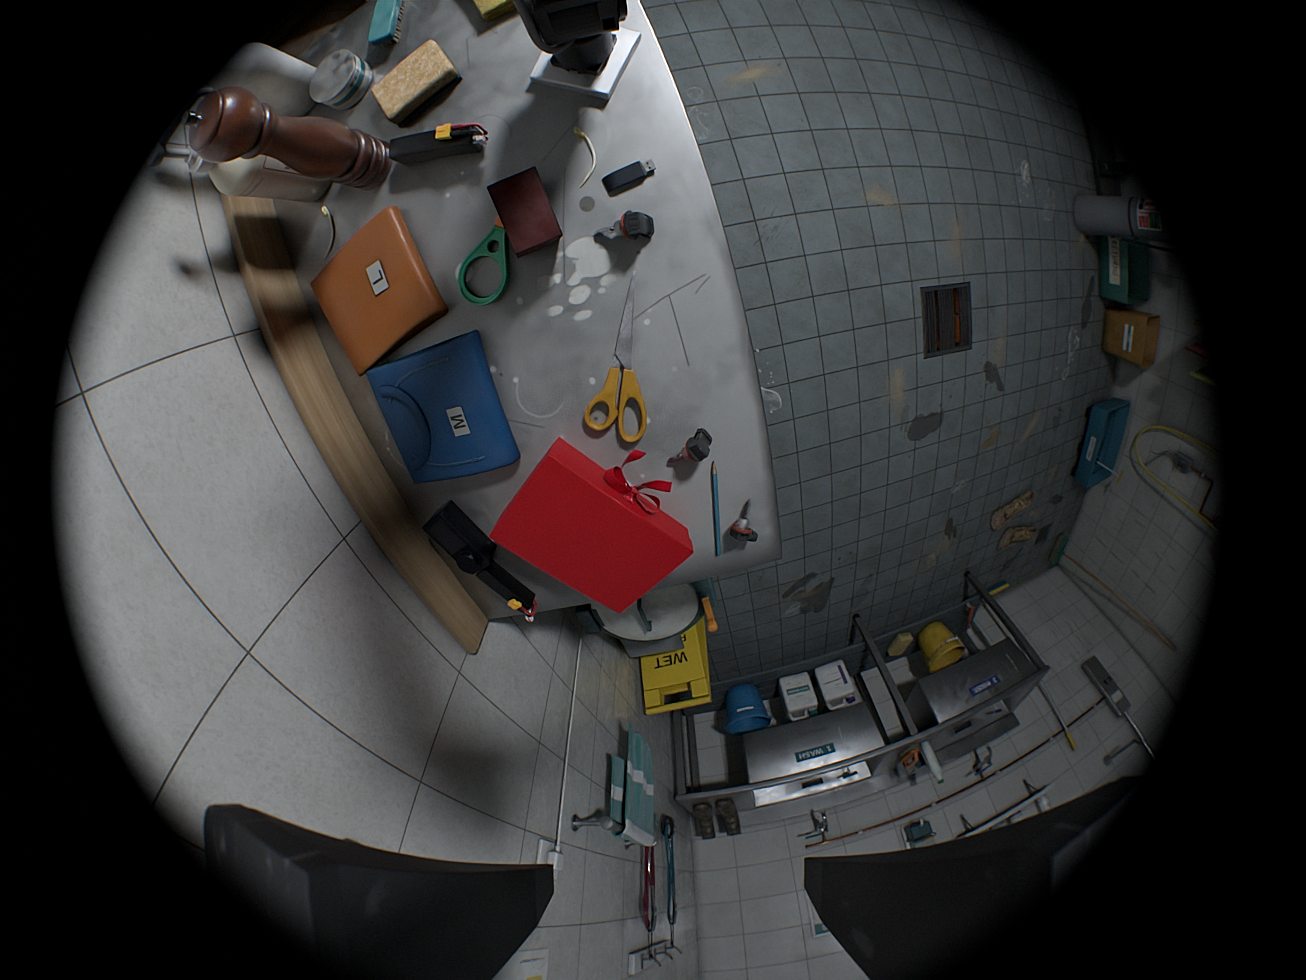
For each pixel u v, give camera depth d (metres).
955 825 0.997
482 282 0.363
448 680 0.503
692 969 0.769
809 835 1.326
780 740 1.505
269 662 0.240
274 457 0.311
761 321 1.180
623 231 0.314
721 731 2.083
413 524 0.515
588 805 0.743
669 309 0.381
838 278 1.086
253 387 0.287
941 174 0.828
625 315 0.380
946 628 1.679
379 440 0.457
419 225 0.323
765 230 1.023
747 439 0.457
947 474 1.467
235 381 0.262
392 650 0.418
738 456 0.469
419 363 0.382
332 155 0.198
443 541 0.491
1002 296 1.028
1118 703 0.826
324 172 0.209
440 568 0.550
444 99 0.247
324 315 0.364
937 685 1.380
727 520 0.518
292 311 0.329
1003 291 1.016
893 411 1.324
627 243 0.346
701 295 0.373
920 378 1.247
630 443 0.462
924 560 1.744
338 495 0.402
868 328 1.167
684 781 1.443
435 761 0.403
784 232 1.022
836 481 1.491
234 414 0.260
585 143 0.289
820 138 0.838
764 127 0.839
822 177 0.911
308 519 0.346
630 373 0.408
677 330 0.393
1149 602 0.905
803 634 2.015
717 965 0.820
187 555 0.184
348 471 0.407
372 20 0.151
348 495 0.410
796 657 2.139
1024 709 1.276
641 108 0.269
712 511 0.511
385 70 0.211
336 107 0.217
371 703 0.349
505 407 0.438
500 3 0.173
